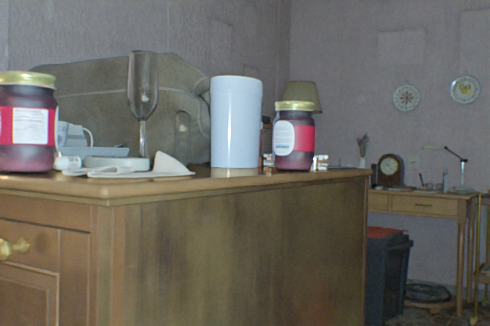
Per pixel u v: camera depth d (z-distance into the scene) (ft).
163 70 3.741
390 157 11.537
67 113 4.063
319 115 12.980
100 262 1.758
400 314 9.874
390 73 11.981
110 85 3.837
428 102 11.513
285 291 2.802
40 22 7.171
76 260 1.824
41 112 2.119
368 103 12.276
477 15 10.947
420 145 11.615
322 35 12.922
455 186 11.211
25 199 1.990
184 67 3.833
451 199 9.937
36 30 7.122
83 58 7.816
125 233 1.780
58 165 2.411
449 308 10.406
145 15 8.904
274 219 2.671
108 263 1.736
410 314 9.957
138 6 8.756
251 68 11.864
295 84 12.245
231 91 3.326
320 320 3.213
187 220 2.065
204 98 3.972
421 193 10.179
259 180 2.480
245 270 2.448
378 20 12.130
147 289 1.882
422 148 10.525
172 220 1.987
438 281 11.418
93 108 3.916
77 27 7.703
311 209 3.048
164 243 1.953
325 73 12.883
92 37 7.948
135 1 8.693
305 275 3.008
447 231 11.308
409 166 11.440
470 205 10.583
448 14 11.269
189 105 3.760
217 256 2.250
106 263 1.741
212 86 3.401
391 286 9.513
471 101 10.954
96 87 3.903
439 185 11.394
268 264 2.634
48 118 2.149
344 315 3.557
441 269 11.382
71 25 7.611
